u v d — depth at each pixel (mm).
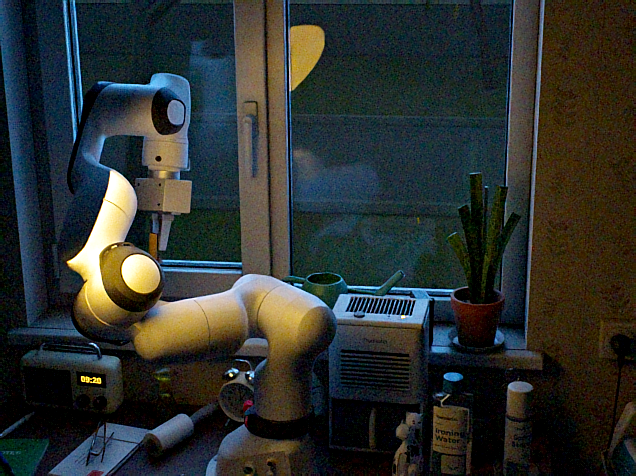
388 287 2288
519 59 2215
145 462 2161
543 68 2095
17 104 2325
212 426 2302
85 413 2366
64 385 2326
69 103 2354
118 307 1768
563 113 2115
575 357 2262
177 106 2040
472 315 2225
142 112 1996
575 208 2168
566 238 2189
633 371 2254
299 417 2027
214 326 1858
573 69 2088
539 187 2165
